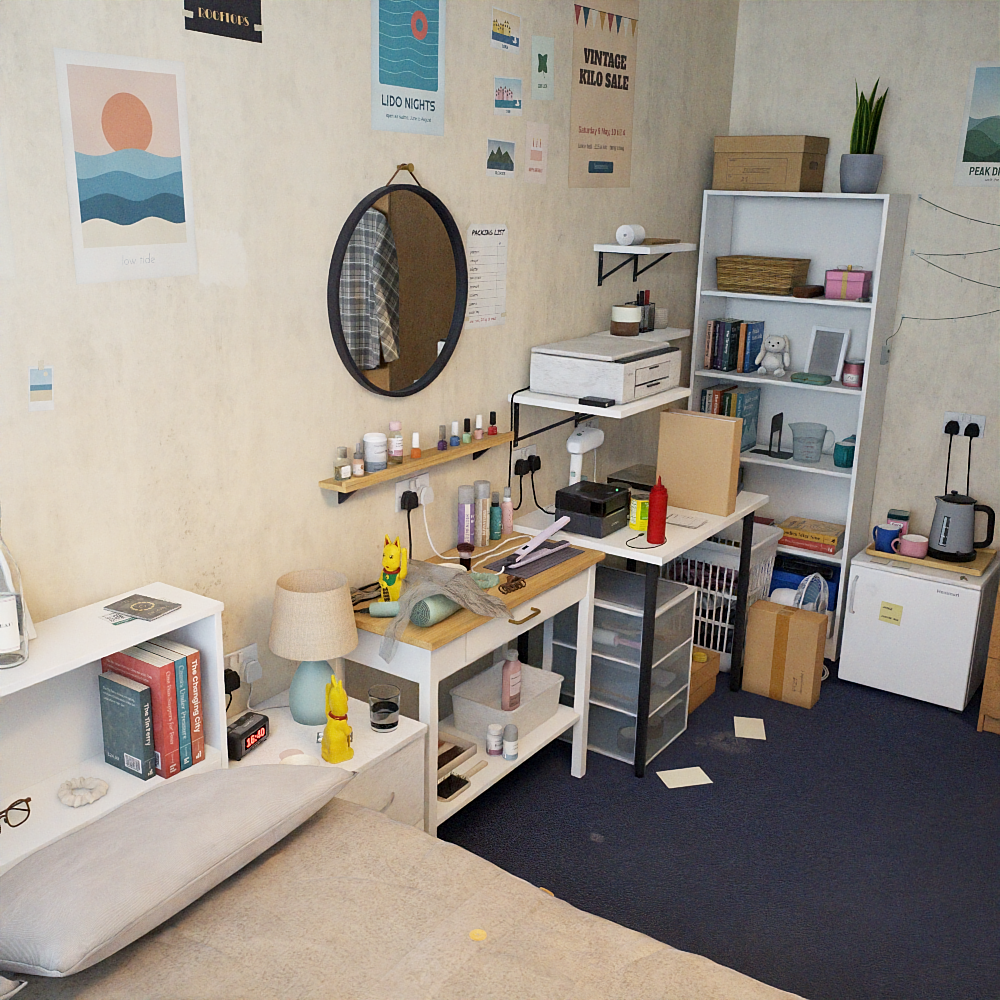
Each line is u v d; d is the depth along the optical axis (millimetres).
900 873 3032
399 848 2012
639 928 2780
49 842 2028
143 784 2215
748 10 4308
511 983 1685
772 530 4322
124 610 2206
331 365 2751
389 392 2908
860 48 4108
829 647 4383
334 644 2524
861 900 2913
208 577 2533
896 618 3979
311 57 2521
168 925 1809
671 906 2867
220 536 2542
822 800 3379
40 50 1984
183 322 2348
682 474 3691
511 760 3123
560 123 3420
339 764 2442
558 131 3419
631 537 3405
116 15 2096
